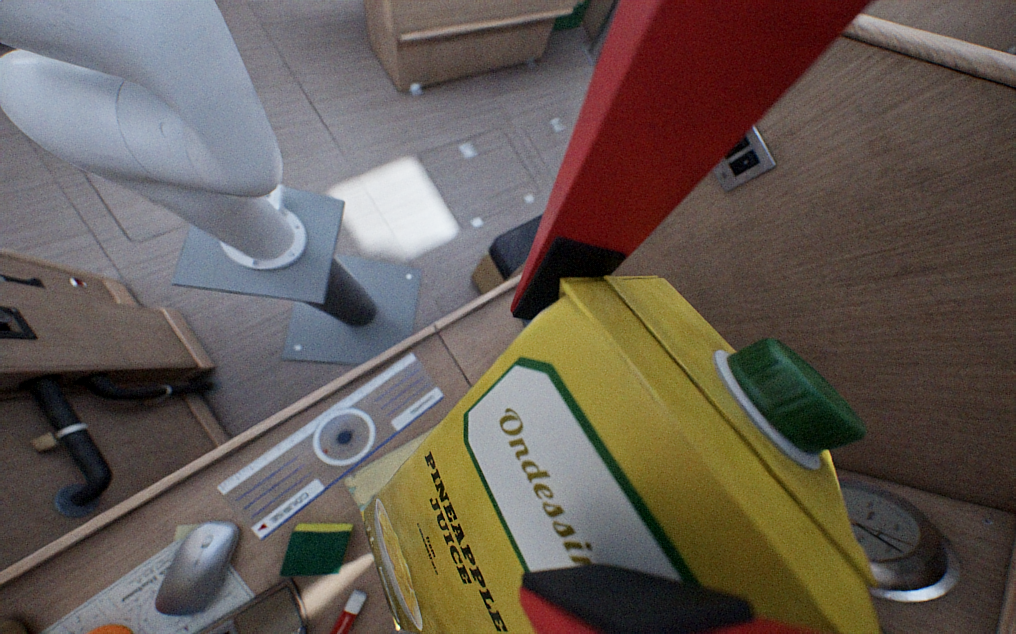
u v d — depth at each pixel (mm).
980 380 259
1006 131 193
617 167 51
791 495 50
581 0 1490
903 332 283
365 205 1337
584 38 1986
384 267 1312
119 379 786
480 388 79
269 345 1136
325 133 1327
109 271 1016
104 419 726
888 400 321
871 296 288
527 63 1780
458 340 559
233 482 418
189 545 383
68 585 355
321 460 454
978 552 275
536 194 1660
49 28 173
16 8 166
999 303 230
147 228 1067
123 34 178
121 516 375
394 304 1302
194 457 891
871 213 260
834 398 63
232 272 492
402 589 143
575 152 54
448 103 1561
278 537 427
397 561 142
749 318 399
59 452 612
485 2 1239
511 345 70
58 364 622
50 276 811
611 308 61
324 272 539
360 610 446
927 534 280
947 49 194
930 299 258
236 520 415
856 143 247
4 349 554
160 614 376
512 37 1555
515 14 1369
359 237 1307
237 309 1120
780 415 61
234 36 1262
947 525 301
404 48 1288
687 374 60
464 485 90
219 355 1080
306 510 443
